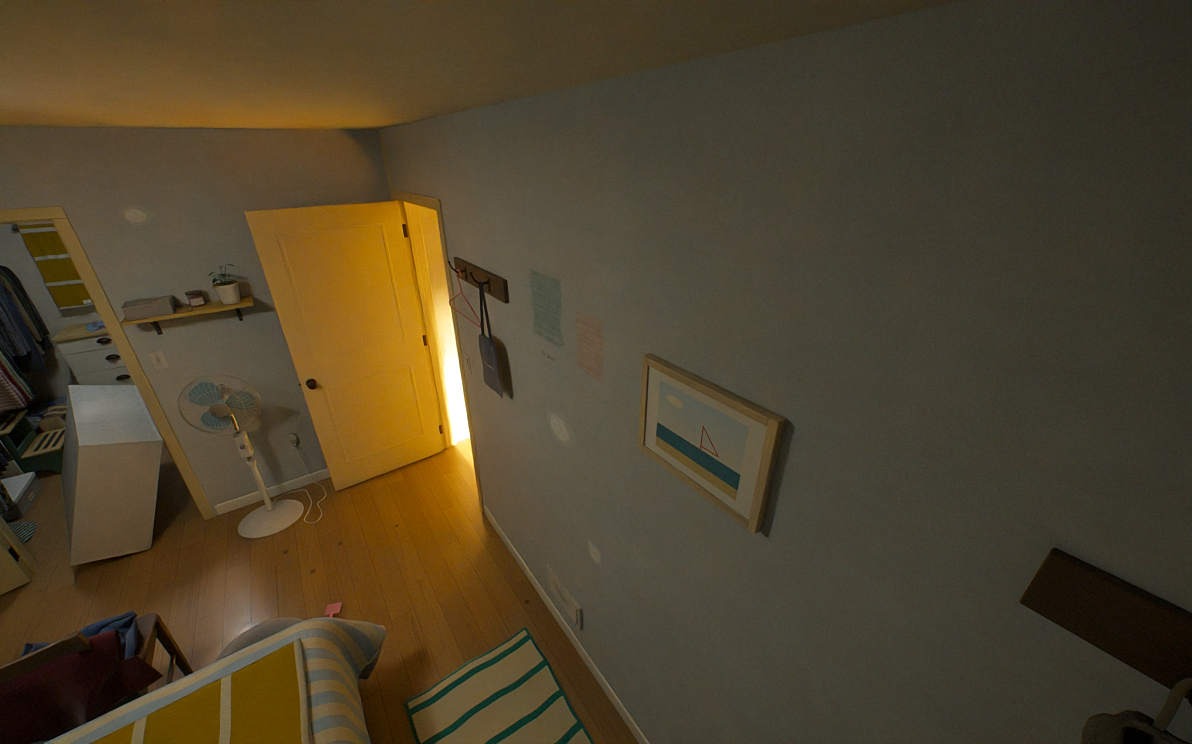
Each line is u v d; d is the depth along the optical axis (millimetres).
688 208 956
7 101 1250
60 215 2254
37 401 4251
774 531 989
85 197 2289
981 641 697
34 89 1055
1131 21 440
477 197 1859
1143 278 475
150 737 1392
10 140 2094
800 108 716
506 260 1782
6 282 3609
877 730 899
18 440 3668
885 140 633
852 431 782
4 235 3783
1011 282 562
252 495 3250
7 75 881
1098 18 456
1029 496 602
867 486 785
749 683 1198
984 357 603
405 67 875
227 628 2403
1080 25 466
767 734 1190
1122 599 538
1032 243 537
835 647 932
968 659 720
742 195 842
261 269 2810
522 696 2074
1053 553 583
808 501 895
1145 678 553
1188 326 459
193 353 2767
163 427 2804
